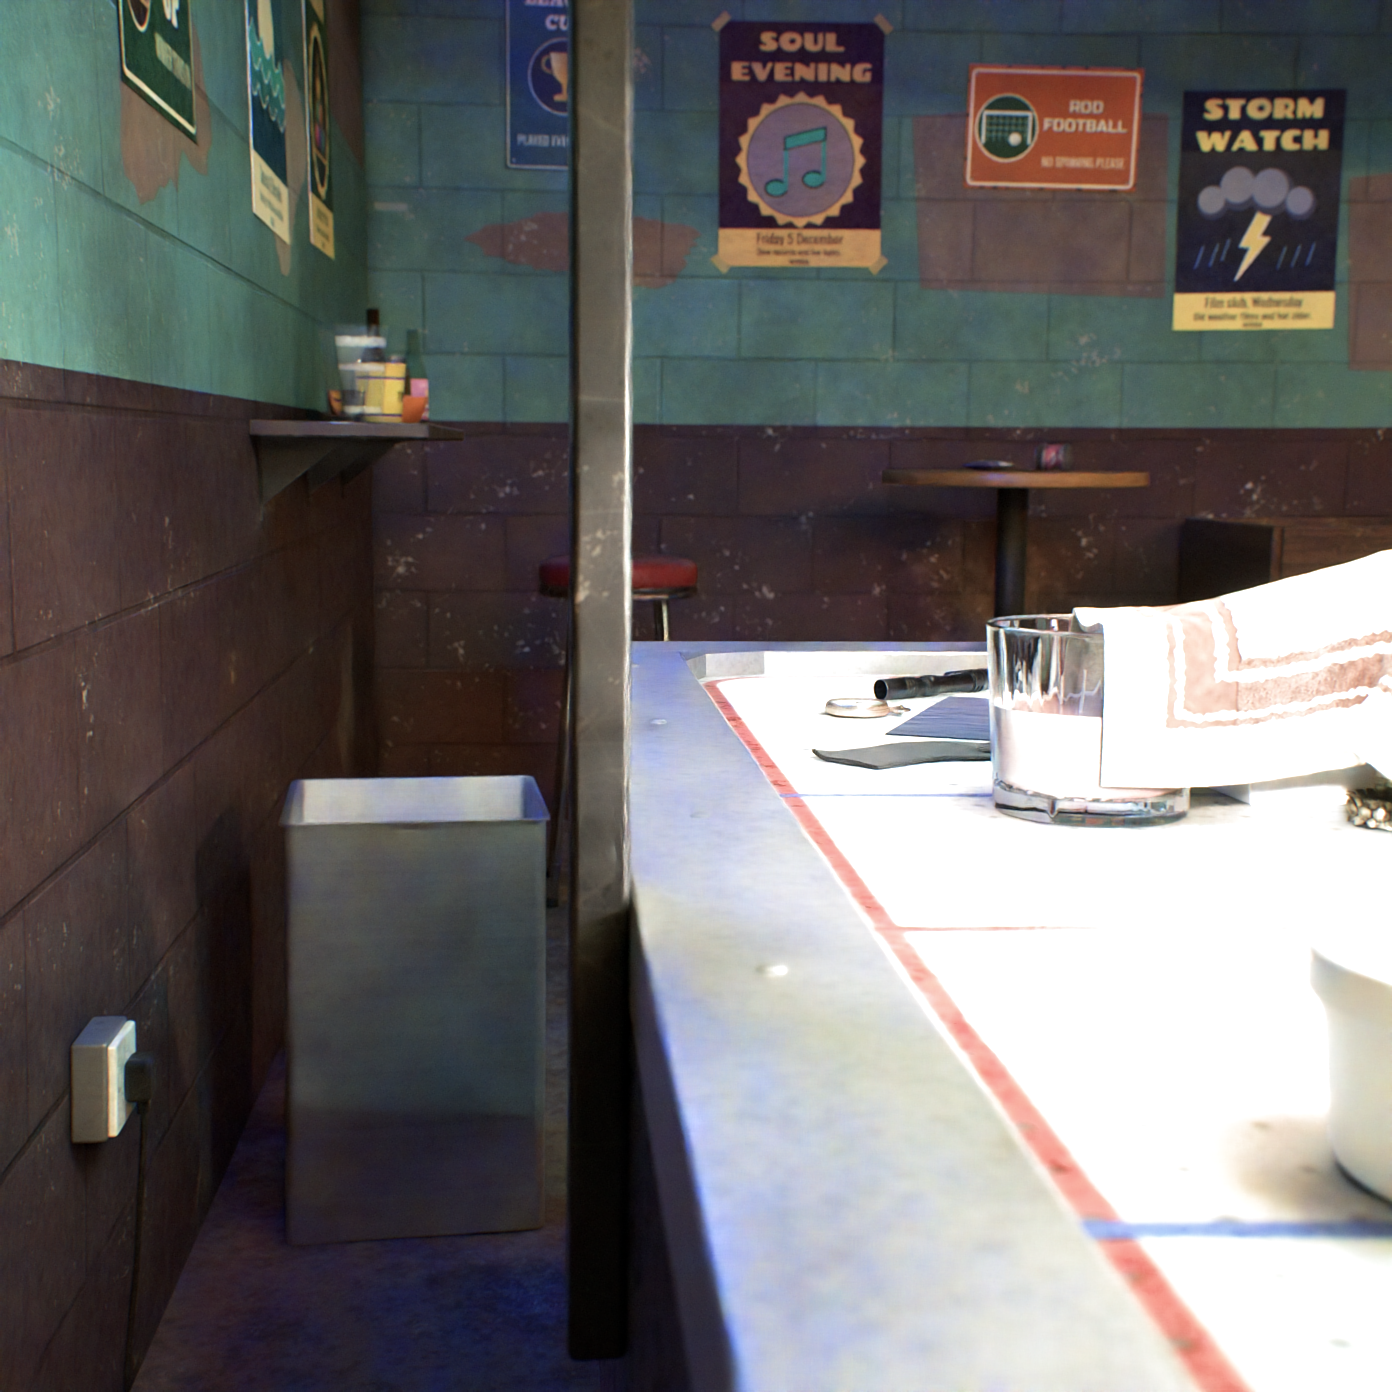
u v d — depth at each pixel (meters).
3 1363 1.620
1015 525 4.667
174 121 2.348
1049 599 5.294
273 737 3.181
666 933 0.769
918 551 5.248
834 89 5.074
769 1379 0.406
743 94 5.057
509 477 5.136
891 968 0.721
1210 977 0.800
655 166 5.063
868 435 5.197
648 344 5.120
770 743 1.413
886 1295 0.446
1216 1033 0.724
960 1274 0.458
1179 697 1.088
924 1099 0.578
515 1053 2.490
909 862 1.012
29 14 1.703
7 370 1.604
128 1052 1.871
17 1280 1.654
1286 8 5.142
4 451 1.591
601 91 0.787
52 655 1.740
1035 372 5.211
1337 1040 0.576
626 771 0.824
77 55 1.873
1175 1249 0.531
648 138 5.053
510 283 5.072
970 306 5.175
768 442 5.178
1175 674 1.085
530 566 5.170
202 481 2.515
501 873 2.457
